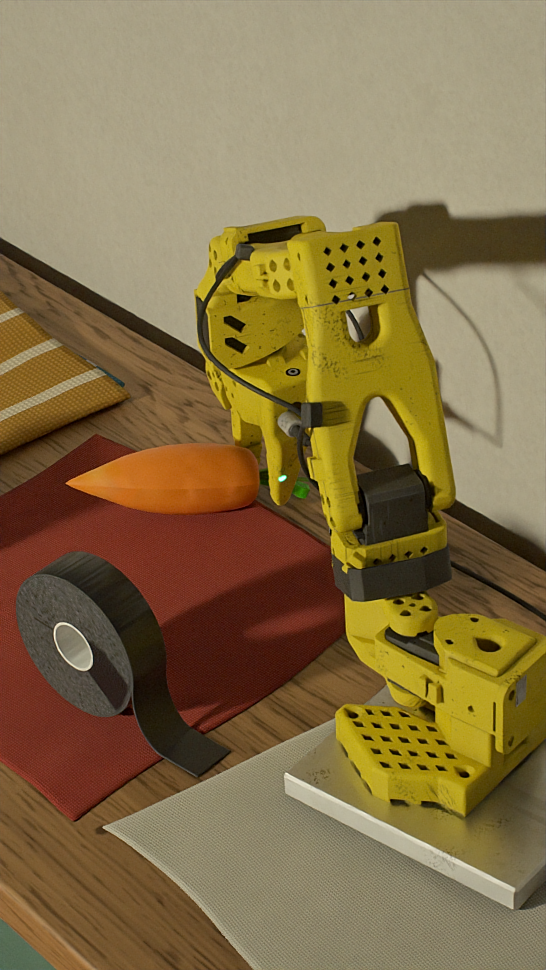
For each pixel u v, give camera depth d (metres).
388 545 1.072
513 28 1.120
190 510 1.286
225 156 1.363
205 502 1.282
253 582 1.249
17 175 1.572
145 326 1.519
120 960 1.015
